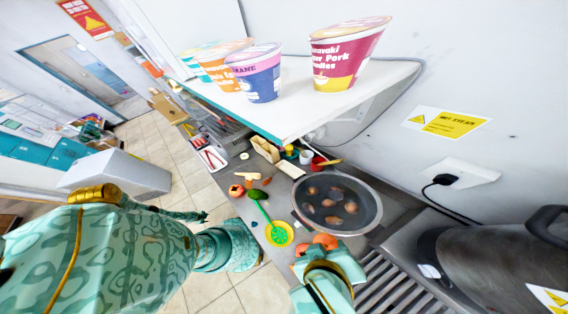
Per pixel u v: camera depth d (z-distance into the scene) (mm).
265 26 469
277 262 543
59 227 323
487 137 281
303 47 426
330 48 197
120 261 350
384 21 175
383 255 472
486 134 279
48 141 1969
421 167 426
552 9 167
